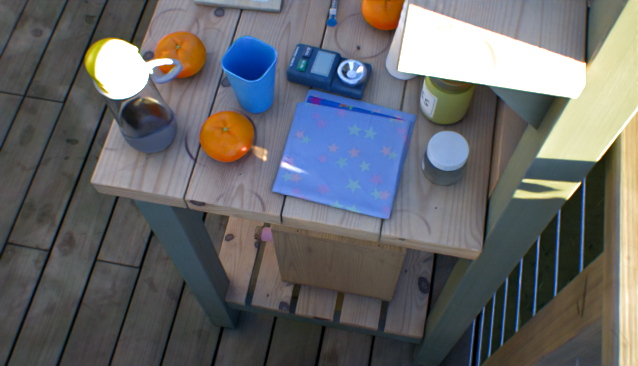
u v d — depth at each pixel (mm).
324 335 1688
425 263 1534
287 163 922
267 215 901
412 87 977
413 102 966
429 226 884
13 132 1951
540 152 663
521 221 812
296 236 1240
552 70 531
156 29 1028
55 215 1838
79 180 1883
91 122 1962
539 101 634
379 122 948
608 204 651
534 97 630
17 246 1800
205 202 905
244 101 930
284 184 906
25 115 1975
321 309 1491
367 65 971
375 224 887
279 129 950
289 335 1689
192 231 1143
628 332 582
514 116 896
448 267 1759
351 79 951
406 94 972
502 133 885
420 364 1644
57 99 1997
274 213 896
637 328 584
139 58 795
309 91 974
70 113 1976
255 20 1033
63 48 2077
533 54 538
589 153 648
